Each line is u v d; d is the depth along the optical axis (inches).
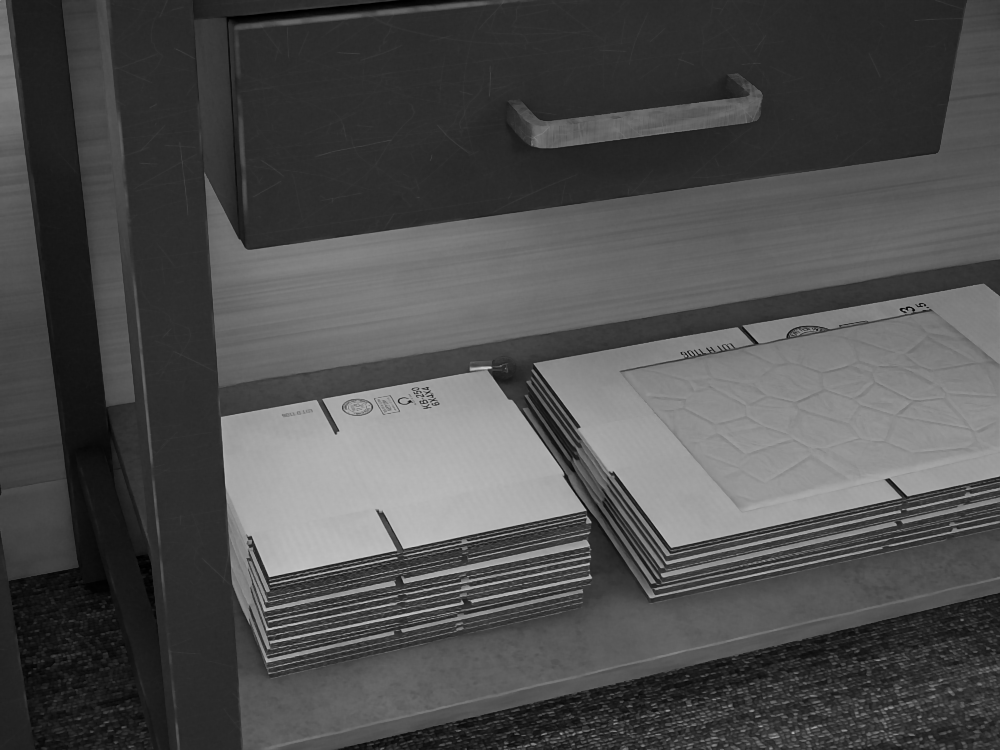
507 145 35.56
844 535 55.07
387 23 33.21
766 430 58.26
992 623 65.24
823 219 71.18
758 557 54.14
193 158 32.81
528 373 65.25
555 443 60.16
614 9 34.80
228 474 52.30
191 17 31.37
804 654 63.42
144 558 67.13
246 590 51.92
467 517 50.78
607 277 68.82
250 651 51.40
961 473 56.46
